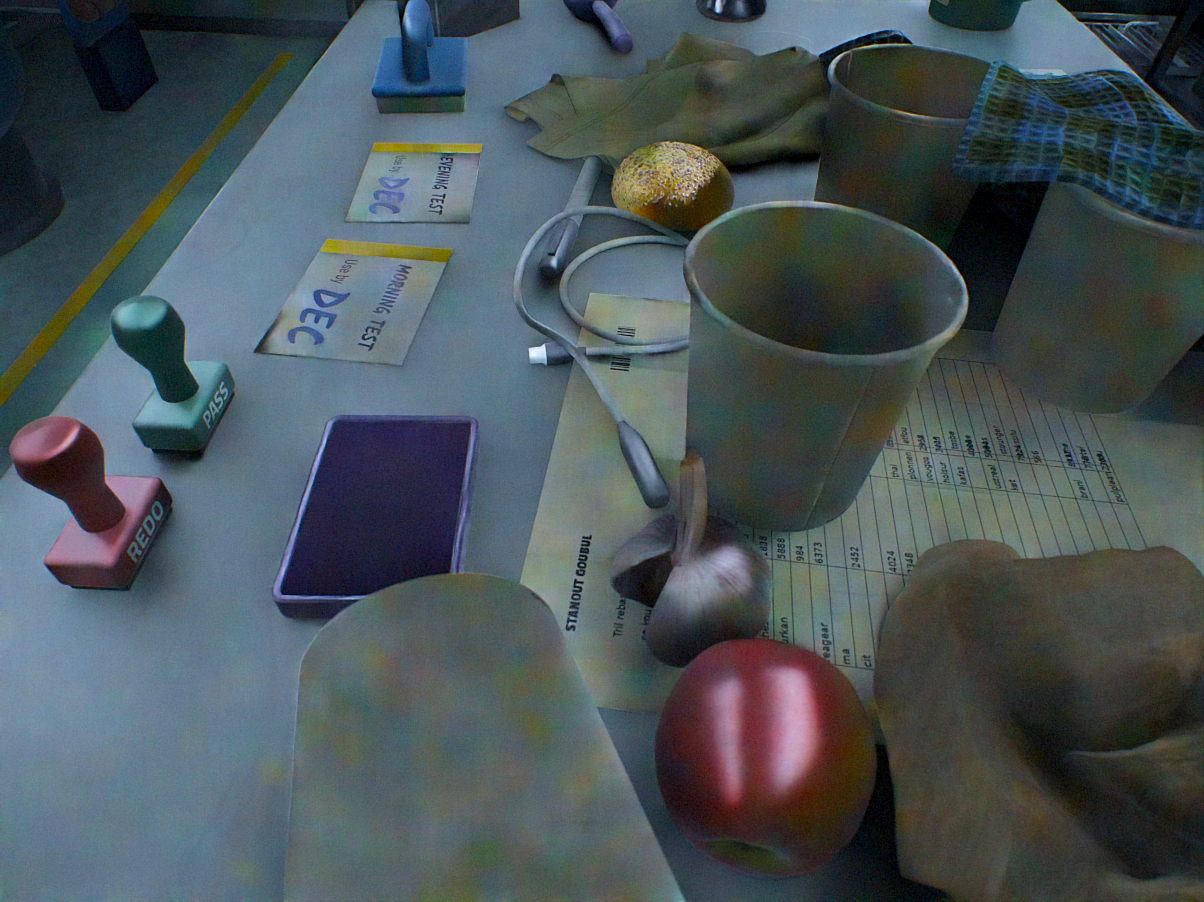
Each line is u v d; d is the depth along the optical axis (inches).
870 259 12.04
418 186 19.77
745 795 7.59
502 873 5.78
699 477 9.85
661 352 15.45
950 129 14.39
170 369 12.65
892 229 11.57
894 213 15.85
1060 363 14.12
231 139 95.83
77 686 10.45
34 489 12.75
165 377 12.74
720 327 10.13
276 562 11.90
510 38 27.06
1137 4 112.28
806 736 7.73
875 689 8.93
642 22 28.50
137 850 9.09
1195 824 8.18
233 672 10.65
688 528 10.01
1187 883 8.05
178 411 12.96
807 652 8.62
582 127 21.89
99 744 9.93
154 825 9.28
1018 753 9.63
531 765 6.61
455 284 16.98
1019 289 14.47
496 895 5.65
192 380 13.16
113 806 9.42
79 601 11.34
